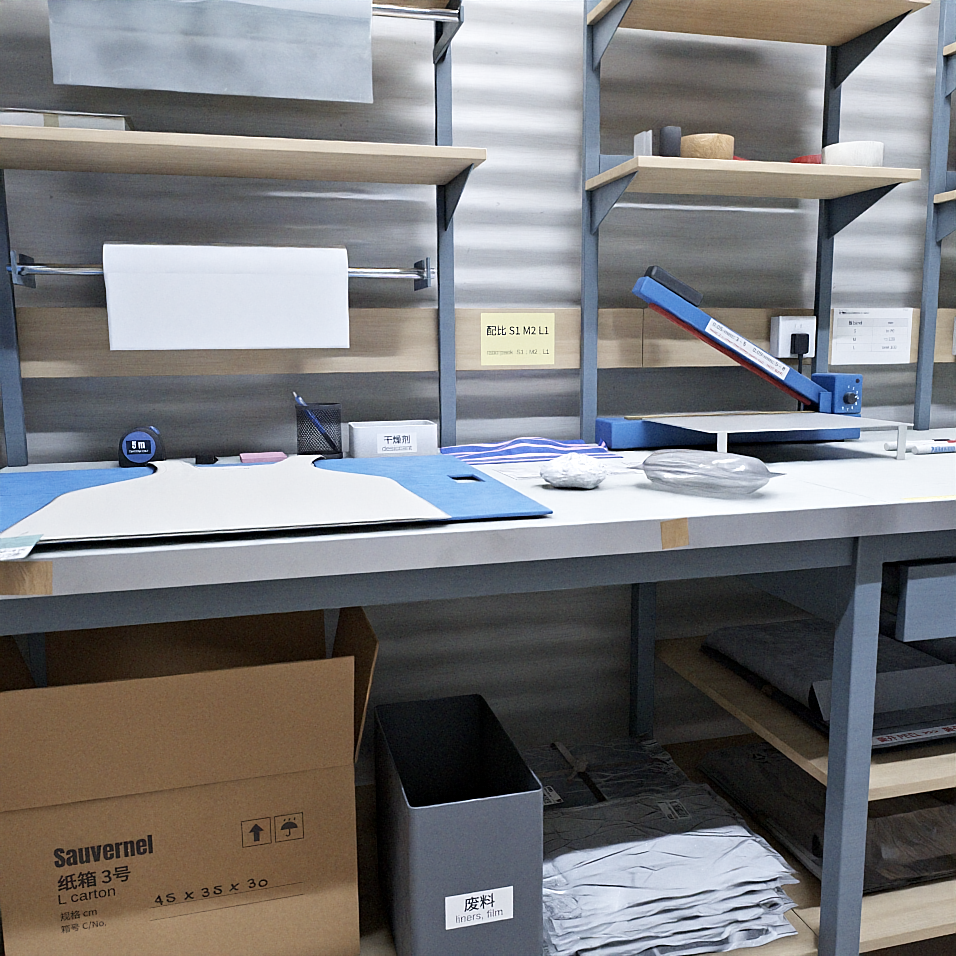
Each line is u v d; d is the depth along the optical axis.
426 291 1.744
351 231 1.698
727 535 1.058
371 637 1.240
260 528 0.933
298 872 1.212
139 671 1.462
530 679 1.918
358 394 1.740
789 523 1.077
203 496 1.120
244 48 1.607
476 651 1.876
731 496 1.167
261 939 1.211
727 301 1.924
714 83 1.846
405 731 1.430
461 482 1.301
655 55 1.793
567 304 1.832
